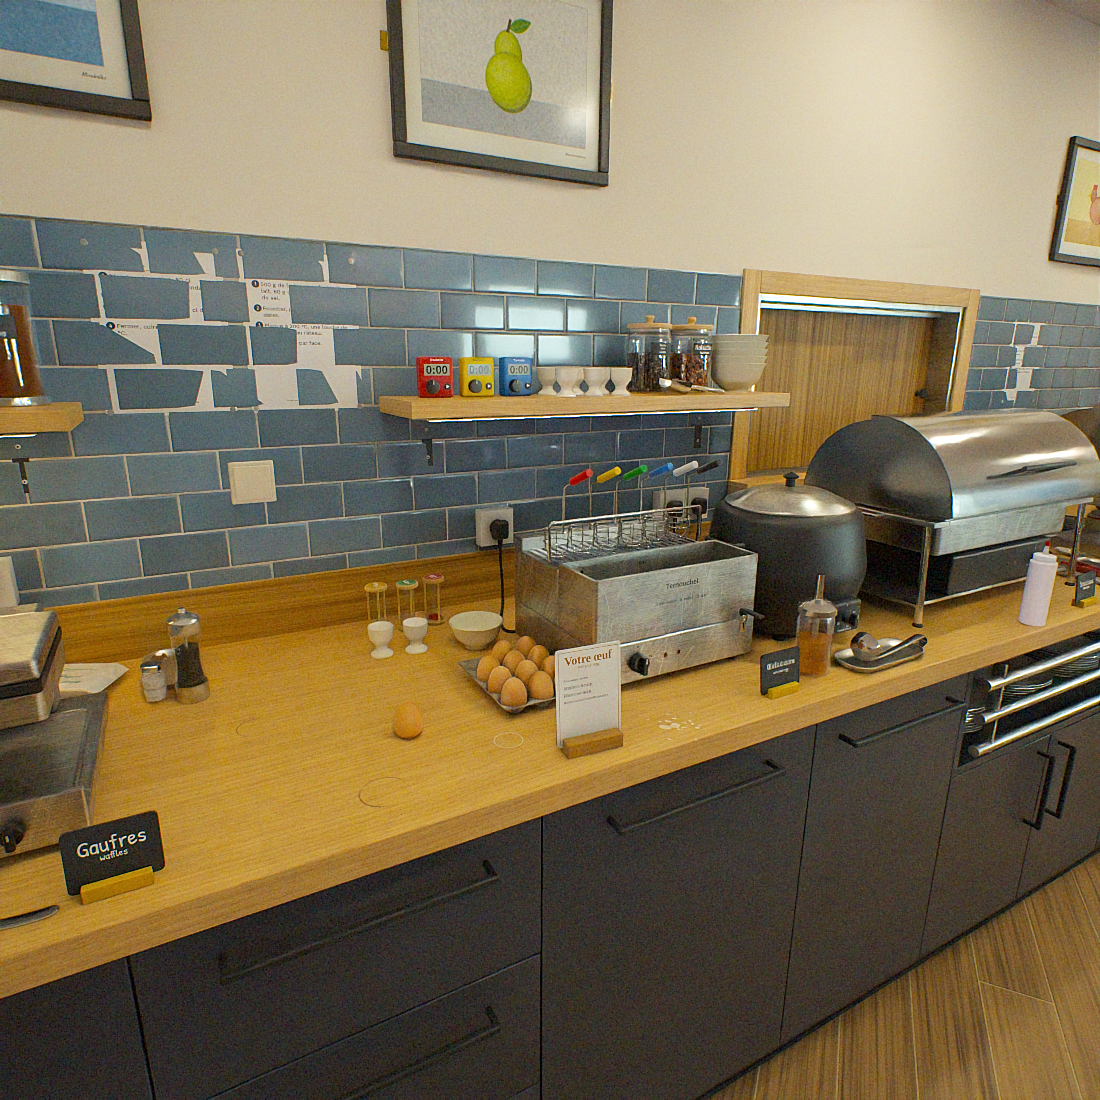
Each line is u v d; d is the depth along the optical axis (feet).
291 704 3.781
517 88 4.678
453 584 5.279
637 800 3.460
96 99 3.632
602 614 3.740
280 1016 2.773
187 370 4.156
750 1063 4.829
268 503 4.549
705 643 4.165
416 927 2.991
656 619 3.934
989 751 4.904
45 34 3.502
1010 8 6.796
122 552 4.212
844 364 7.114
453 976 3.154
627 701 3.834
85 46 3.585
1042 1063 4.899
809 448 7.153
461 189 4.693
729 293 5.946
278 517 4.599
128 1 3.602
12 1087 2.343
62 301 3.797
